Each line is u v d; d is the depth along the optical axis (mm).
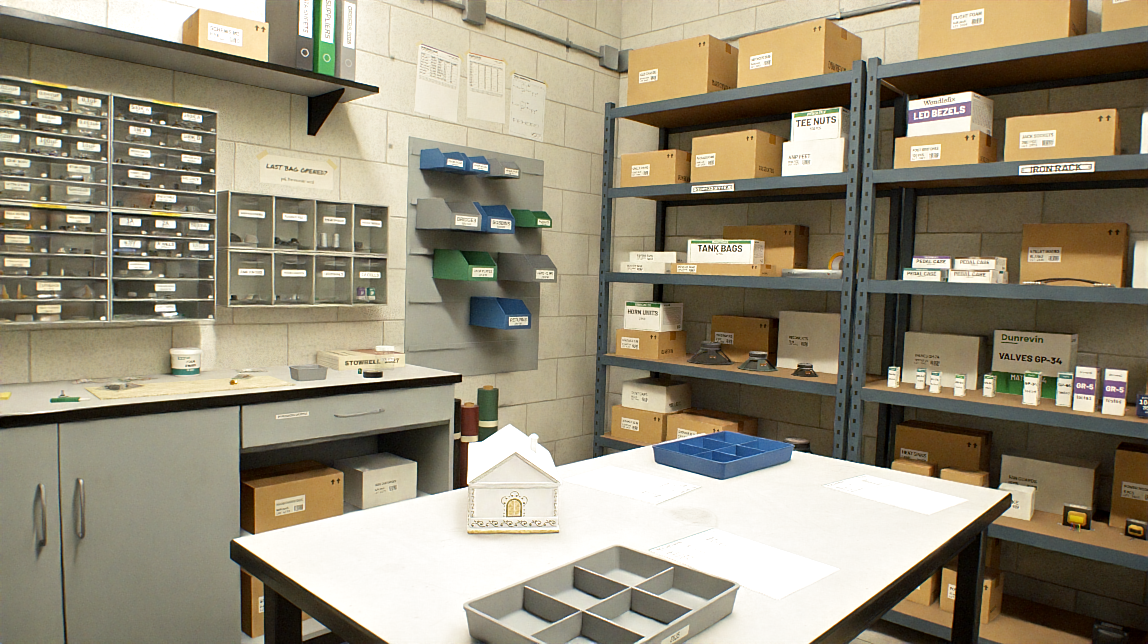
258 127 2581
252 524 2256
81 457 1809
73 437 1794
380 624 795
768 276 3068
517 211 3393
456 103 3186
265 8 2560
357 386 2349
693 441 1636
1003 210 2699
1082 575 2543
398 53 2965
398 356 2769
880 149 3006
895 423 2950
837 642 829
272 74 2398
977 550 1367
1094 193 2499
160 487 1949
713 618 813
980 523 1233
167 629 1981
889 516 1225
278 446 2208
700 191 3069
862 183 2611
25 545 1731
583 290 3841
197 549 2029
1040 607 2594
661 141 3710
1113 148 2165
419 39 3031
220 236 2446
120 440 1872
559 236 3689
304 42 2405
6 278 2075
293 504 2333
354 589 881
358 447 2929
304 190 2721
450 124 3172
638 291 3883
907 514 1238
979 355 2653
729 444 1608
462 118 3215
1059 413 2206
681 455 1487
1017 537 2291
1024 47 2245
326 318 2819
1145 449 2312
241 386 2180
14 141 1952
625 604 835
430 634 778
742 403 3475
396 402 2472
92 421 1823
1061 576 2588
